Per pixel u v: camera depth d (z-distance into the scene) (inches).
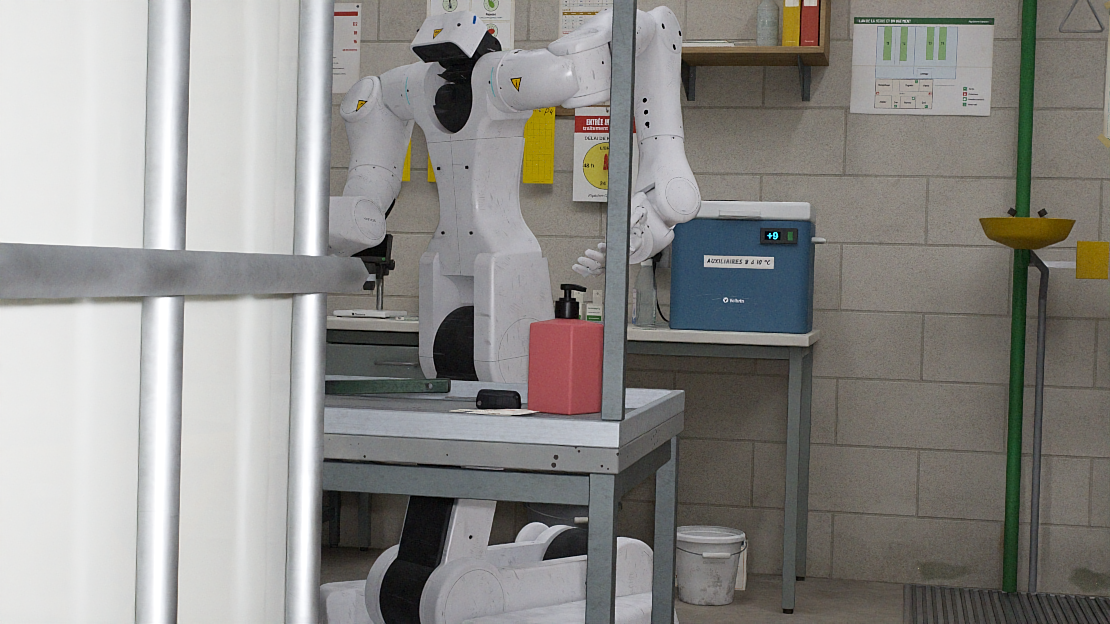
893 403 196.23
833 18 196.97
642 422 78.42
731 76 199.77
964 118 193.84
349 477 75.48
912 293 195.52
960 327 194.37
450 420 73.84
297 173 27.71
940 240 194.70
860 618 175.91
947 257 194.55
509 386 94.97
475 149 103.39
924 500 195.64
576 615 103.62
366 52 209.91
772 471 199.53
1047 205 191.96
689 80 200.74
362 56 210.04
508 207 105.89
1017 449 190.20
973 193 193.77
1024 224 177.98
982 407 193.98
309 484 27.67
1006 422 193.41
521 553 114.04
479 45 103.44
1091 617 179.29
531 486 73.60
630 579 110.75
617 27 72.41
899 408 196.09
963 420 194.49
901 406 196.03
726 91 199.93
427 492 74.67
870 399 196.81
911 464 195.90
